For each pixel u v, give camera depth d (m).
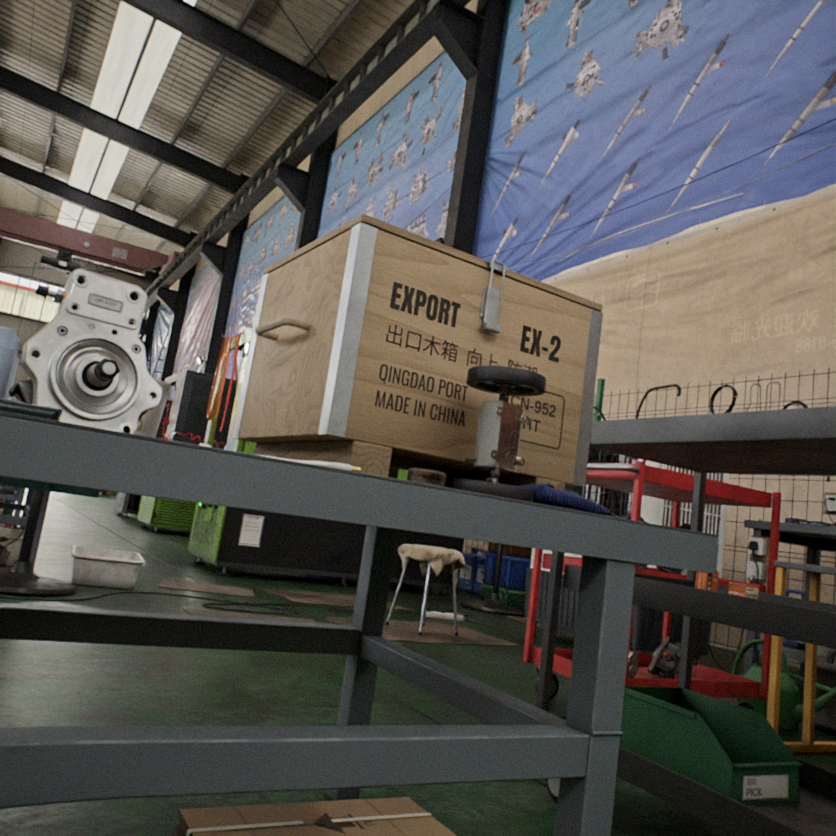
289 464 0.759
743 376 5.550
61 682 2.012
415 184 11.176
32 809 1.257
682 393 6.023
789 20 5.803
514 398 1.123
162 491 0.696
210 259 19.901
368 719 1.494
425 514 0.832
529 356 1.145
